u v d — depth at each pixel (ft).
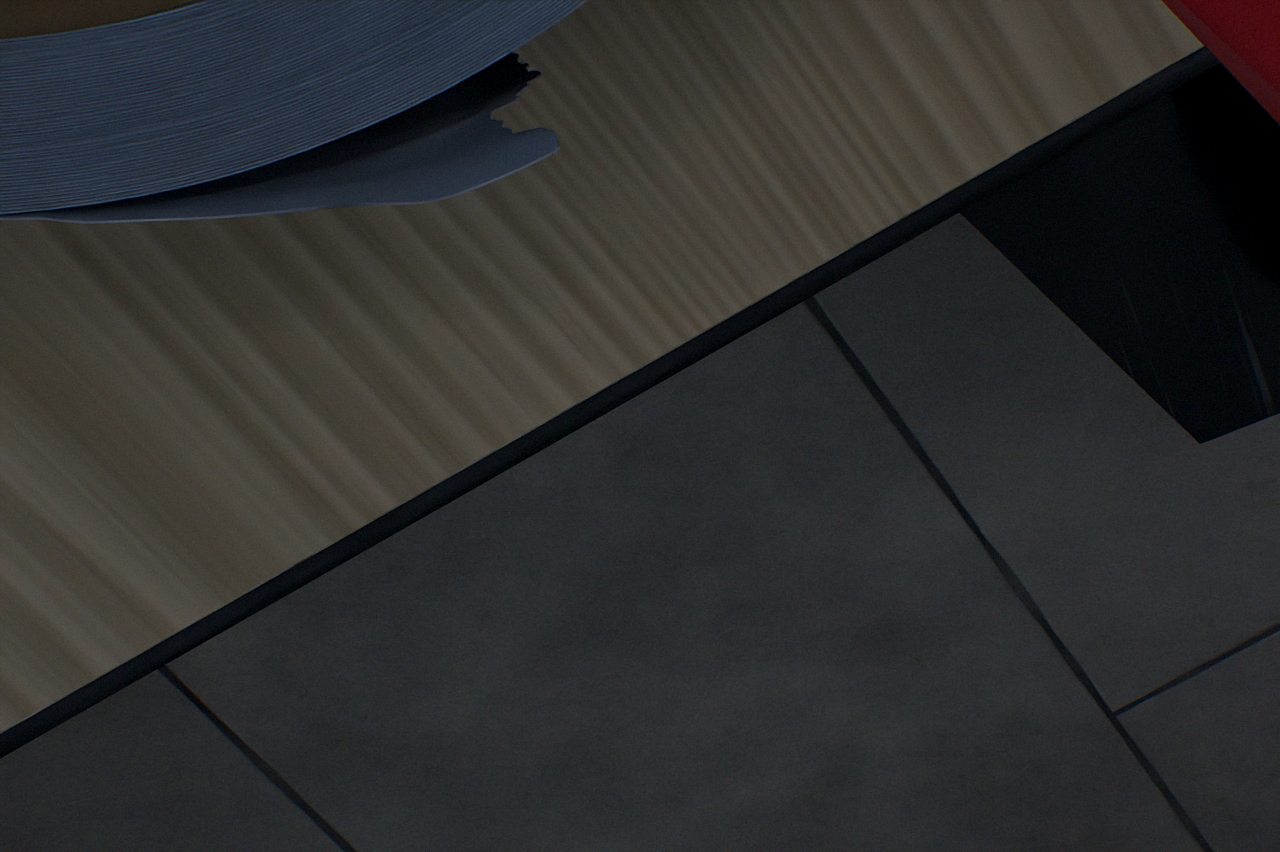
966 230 3.769
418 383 0.792
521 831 4.214
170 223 0.749
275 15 0.561
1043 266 3.143
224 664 3.935
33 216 0.575
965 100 0.775
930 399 3.913
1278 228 3.106
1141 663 4.264
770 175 0.776
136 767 4.007
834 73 0.762
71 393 0.772
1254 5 0.191
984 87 0.773
